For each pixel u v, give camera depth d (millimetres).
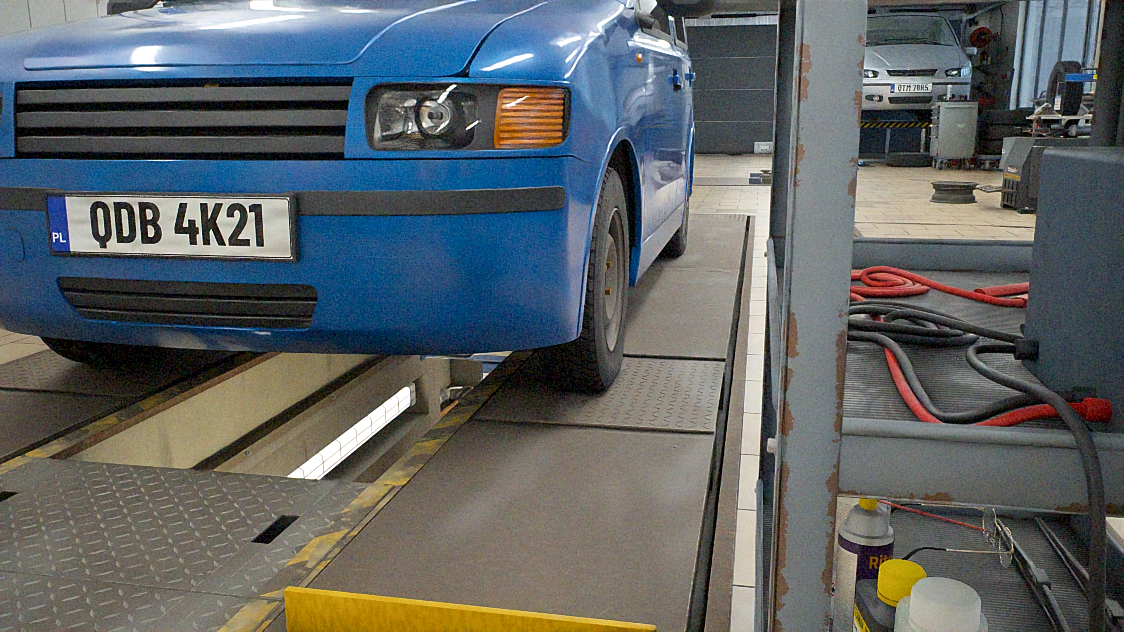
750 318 3172
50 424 2073
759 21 17233
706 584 1589
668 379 2407
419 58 1718
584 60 1896
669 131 3271
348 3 2039
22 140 1844
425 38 1758
